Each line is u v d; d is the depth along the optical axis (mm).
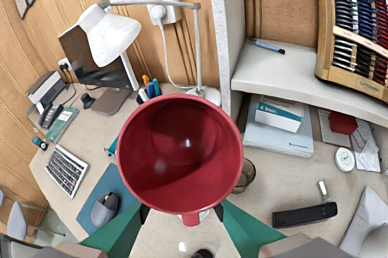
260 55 300
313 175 305
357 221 183
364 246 128
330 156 319
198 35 368
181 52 511
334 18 149
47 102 832
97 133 535
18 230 507
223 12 171
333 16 148
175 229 299
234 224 75
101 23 181
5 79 613
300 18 270
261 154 375
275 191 310
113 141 455
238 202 314
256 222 67
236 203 314
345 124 311
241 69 274
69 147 521
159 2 247
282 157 356
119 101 611
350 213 211
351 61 167
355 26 131
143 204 103
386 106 150
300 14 262
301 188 296
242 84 256
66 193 390
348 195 240
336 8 137
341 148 308
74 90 853
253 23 344
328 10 140
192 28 421
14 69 677
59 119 636
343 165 279
